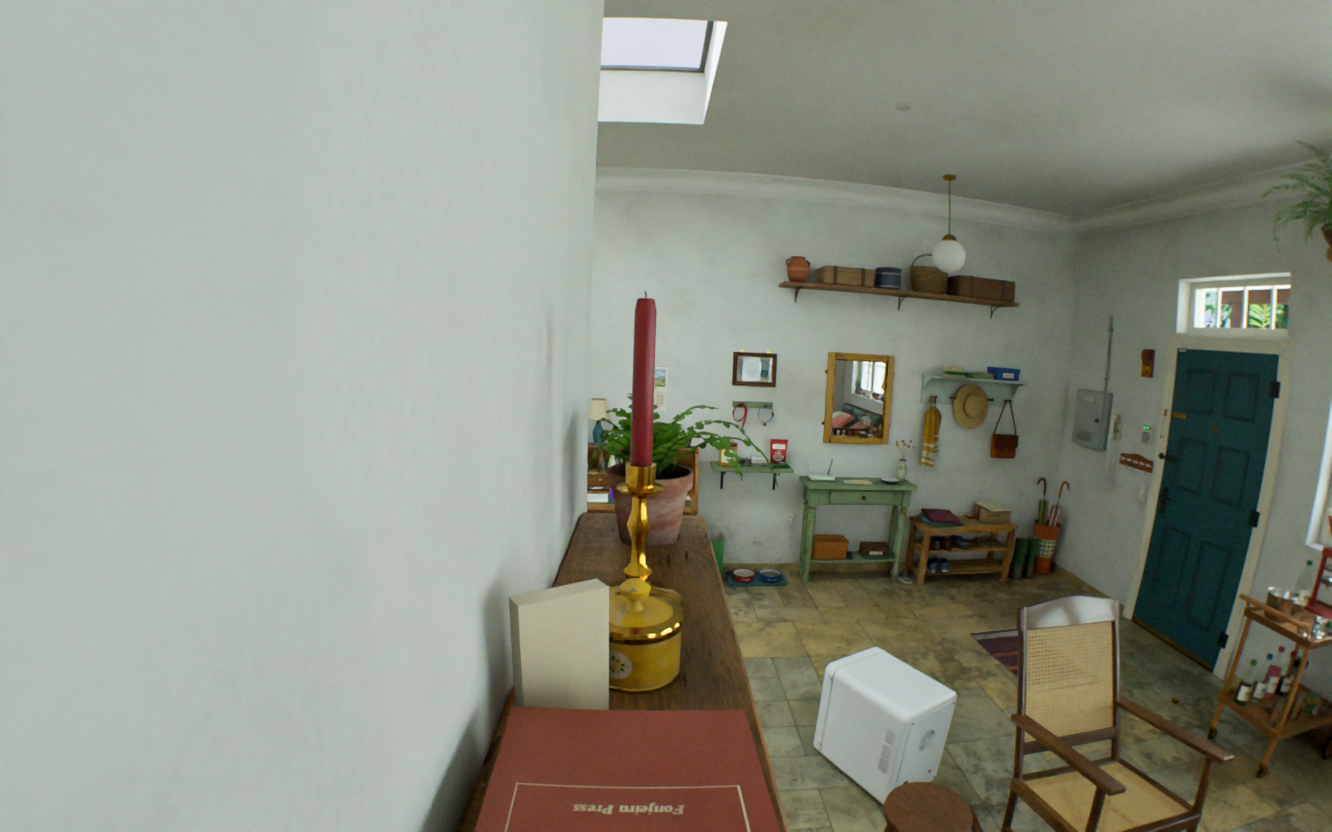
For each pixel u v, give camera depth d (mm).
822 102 2734
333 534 188
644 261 4430
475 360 356
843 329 4520
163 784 97
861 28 1946
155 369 104
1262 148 2078
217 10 103
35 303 72
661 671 460
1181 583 3156
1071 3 1484
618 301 4476
